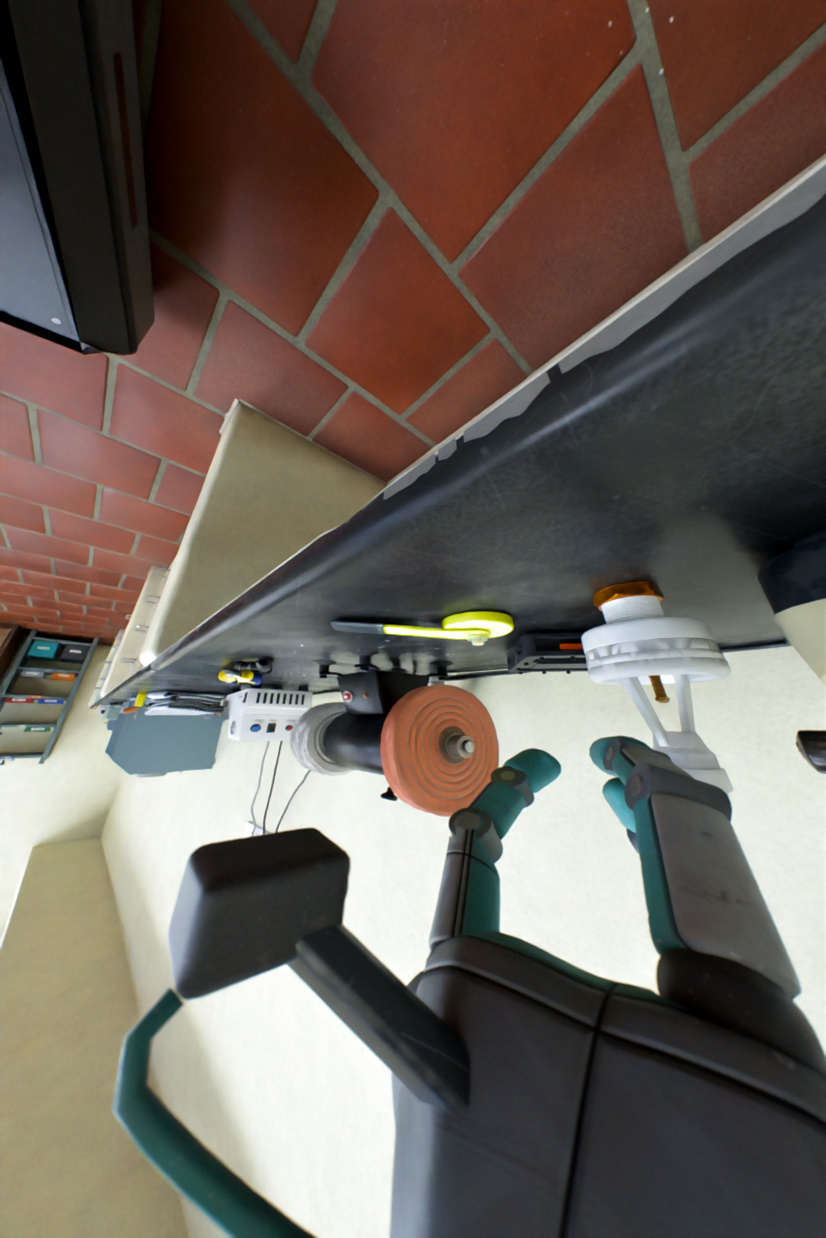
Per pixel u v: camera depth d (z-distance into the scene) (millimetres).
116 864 2100
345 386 738
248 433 758
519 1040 53
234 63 376
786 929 277
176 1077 864
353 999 52
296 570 186
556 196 469
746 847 306
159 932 1249
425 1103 52
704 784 92
